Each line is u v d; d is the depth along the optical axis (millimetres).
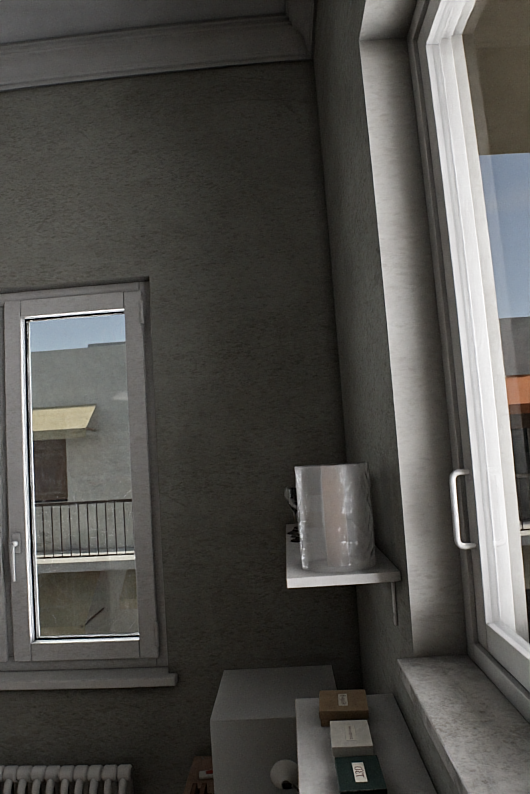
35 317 1966
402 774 870
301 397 1842
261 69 1958
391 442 1030
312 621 1774
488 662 833
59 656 1831
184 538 1817
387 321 996
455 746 647
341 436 1825
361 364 1341
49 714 1782
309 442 1828
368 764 857
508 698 757
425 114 993
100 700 1779
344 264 1526
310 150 1921
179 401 1859
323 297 1870
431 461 970
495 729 678
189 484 1832
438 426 975
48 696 1788
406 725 1029
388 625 1187
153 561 1851
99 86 1980
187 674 1775
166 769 1750
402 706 1072
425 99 986
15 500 1886
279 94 1946
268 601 1786
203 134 1944
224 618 1787
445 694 789
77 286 1968
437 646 940
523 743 639
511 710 723
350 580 1015
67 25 1862
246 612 1786
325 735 1015
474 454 887
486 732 672
